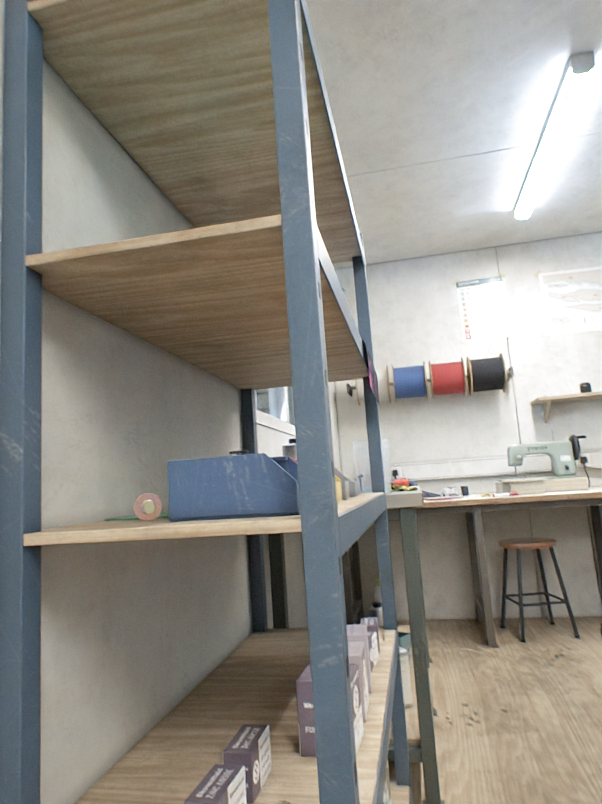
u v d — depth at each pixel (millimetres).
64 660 750
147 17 769
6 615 631
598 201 3202
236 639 1421
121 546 920
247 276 775
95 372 893
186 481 684
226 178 1180
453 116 2355
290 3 664
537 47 2001
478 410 3624
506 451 3555
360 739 850
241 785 666
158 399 1109
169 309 892
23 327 679
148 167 1121
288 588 2008
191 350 1159
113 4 745
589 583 3358
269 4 670
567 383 3536
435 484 3615
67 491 792
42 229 793
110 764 831
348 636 1061
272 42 662
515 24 1891
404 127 2406
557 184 2978
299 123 640
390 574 1496
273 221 633
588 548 3385
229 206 1297
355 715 833
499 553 3482
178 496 684
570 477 3128
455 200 3078
